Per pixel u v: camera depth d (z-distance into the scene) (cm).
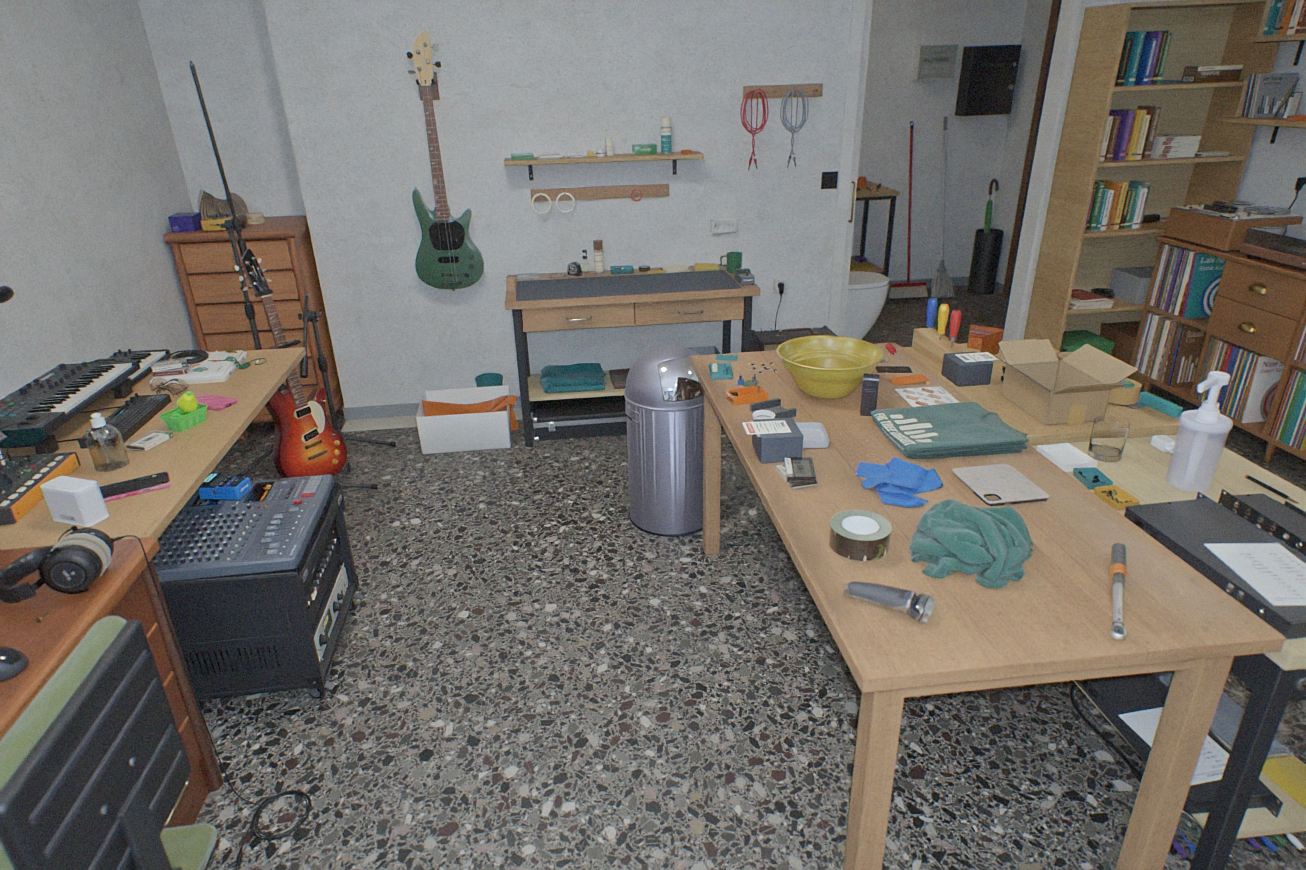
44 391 251.5
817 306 453.0
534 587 298.3
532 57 384.4
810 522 184.0
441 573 308.1
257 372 293.9
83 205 320.5
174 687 200.6
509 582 301.6
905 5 581.9
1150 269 454.6
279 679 239.3
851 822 162.9
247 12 385.7
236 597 225.0
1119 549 165.9
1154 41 391.1
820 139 416.0
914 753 223.6
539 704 243.8
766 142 413.3
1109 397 245.6
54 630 160.2
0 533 194.7
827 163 421.4
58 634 159.1
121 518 199.6
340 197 399.3
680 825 204.3
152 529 194.4
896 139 619.4
